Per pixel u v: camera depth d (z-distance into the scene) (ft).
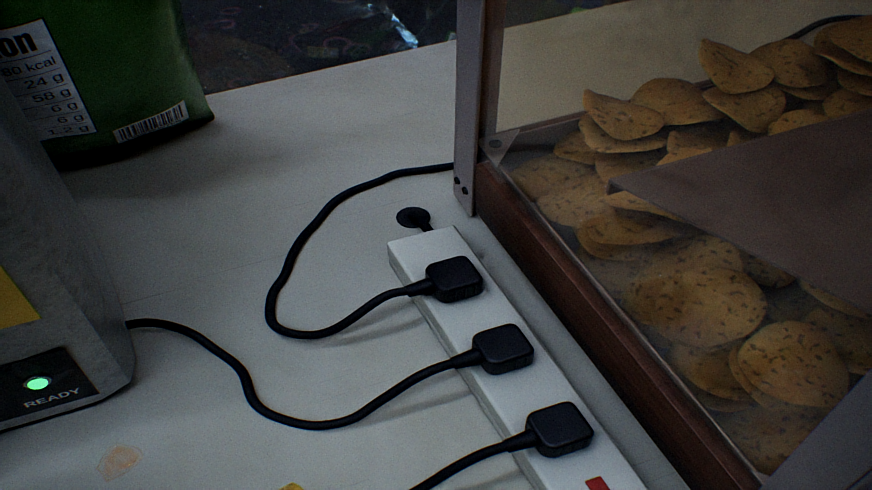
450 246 2.183
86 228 2.162
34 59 1.941
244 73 7.888
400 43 8.151
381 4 8.592
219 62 8.005
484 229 2.364
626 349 1.807
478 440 1.938
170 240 2.358
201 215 2.419
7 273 1.536
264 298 2.218
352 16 8.462
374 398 2.015
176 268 2.291
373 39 8.202
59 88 2.059
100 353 1.862
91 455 1.930
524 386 1.906
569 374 2.049
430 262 2.149
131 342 2.067
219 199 2.460
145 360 2.098
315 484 1.874
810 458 1.332
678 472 1.823
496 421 1.904
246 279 2.261
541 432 1.756
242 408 2.004
